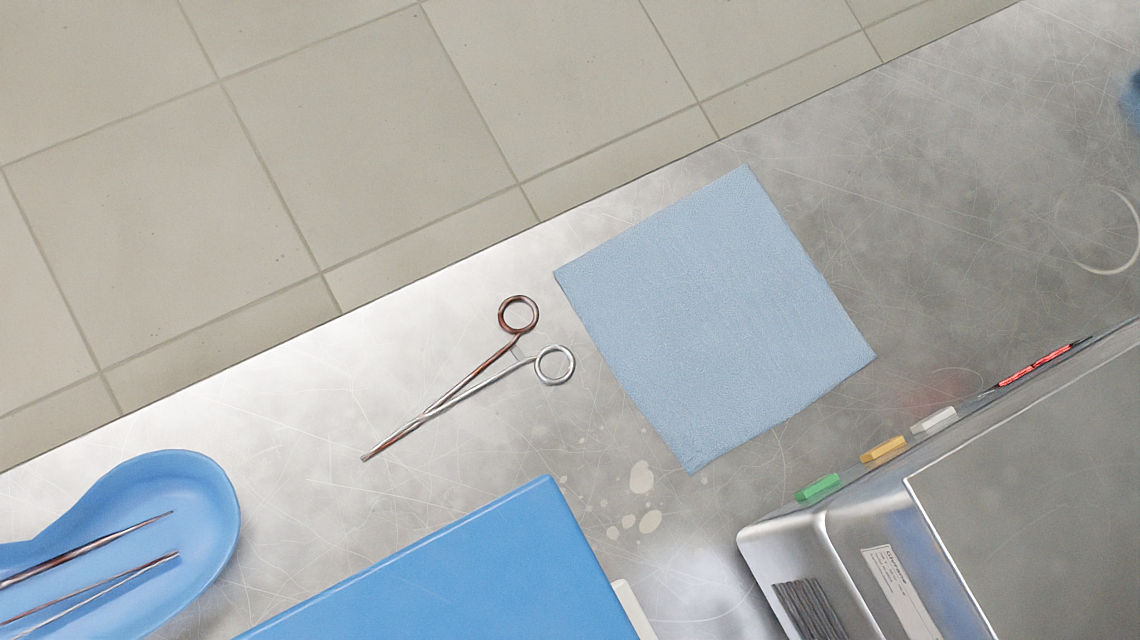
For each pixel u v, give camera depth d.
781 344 0.826
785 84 1.913
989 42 0.917
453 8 1.837
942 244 0.868
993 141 0.897
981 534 0.543
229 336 1.658
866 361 0.834
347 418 0.761
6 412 1.582
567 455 0.781
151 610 0.707
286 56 1.771
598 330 0.804
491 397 0.781
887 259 0.857
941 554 0.551
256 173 1.719
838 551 0.643
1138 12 0.949
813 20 1.950
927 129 0.889
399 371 0.774
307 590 0.732
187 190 1.695
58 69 1.702
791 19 1.943
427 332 0.783
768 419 0.811
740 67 1.905
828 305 0.838
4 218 1.640
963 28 0.916
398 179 1.756
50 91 1.693
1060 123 0.912
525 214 1.780
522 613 0.609
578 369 0.796
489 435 0.775
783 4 1.947
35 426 1.584
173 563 0.720
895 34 1.973
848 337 0.836
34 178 1.660
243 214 1.702
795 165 0.862
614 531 0.775
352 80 1.780
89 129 1.690
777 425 0.813
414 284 0.789
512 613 0.608
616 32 1.879
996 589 0.538
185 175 1.700
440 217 1.755
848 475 0.735
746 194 0.847
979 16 2.011
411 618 0.598
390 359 0.775
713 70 1.895
